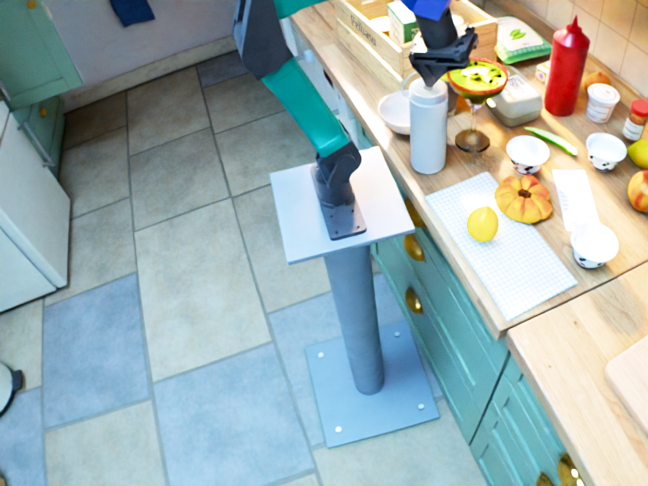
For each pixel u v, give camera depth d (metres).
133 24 2.872
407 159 1.017
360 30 1.169
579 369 0.686
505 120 1.021
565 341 0.718
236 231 2.193
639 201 0.813
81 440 1.659
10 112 2.042
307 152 2.453
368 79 1.218
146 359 1.851
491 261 0.829
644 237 0.809
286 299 1.933
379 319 1.819
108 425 1.688
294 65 0.675
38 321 2.038
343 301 1.154
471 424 1.253
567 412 0.650
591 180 0.911
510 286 0.793
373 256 1.847
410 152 1.028
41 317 2.051
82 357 1.889
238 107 2.793
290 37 1.815
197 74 3.122
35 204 2.007
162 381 1.782
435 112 0.855
